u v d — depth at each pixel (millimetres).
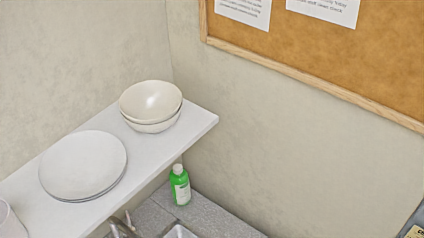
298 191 1032
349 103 749
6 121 724
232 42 857
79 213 706
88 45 818
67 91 827
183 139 854
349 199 908
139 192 1259
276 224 1211
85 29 791
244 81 927
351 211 928
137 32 925
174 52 1049
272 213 1188
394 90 643
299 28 712
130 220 1105
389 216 843
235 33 834
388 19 576
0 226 574
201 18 867
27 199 732
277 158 1012
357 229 950
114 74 926
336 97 764
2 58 658
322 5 646
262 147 1029
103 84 911
